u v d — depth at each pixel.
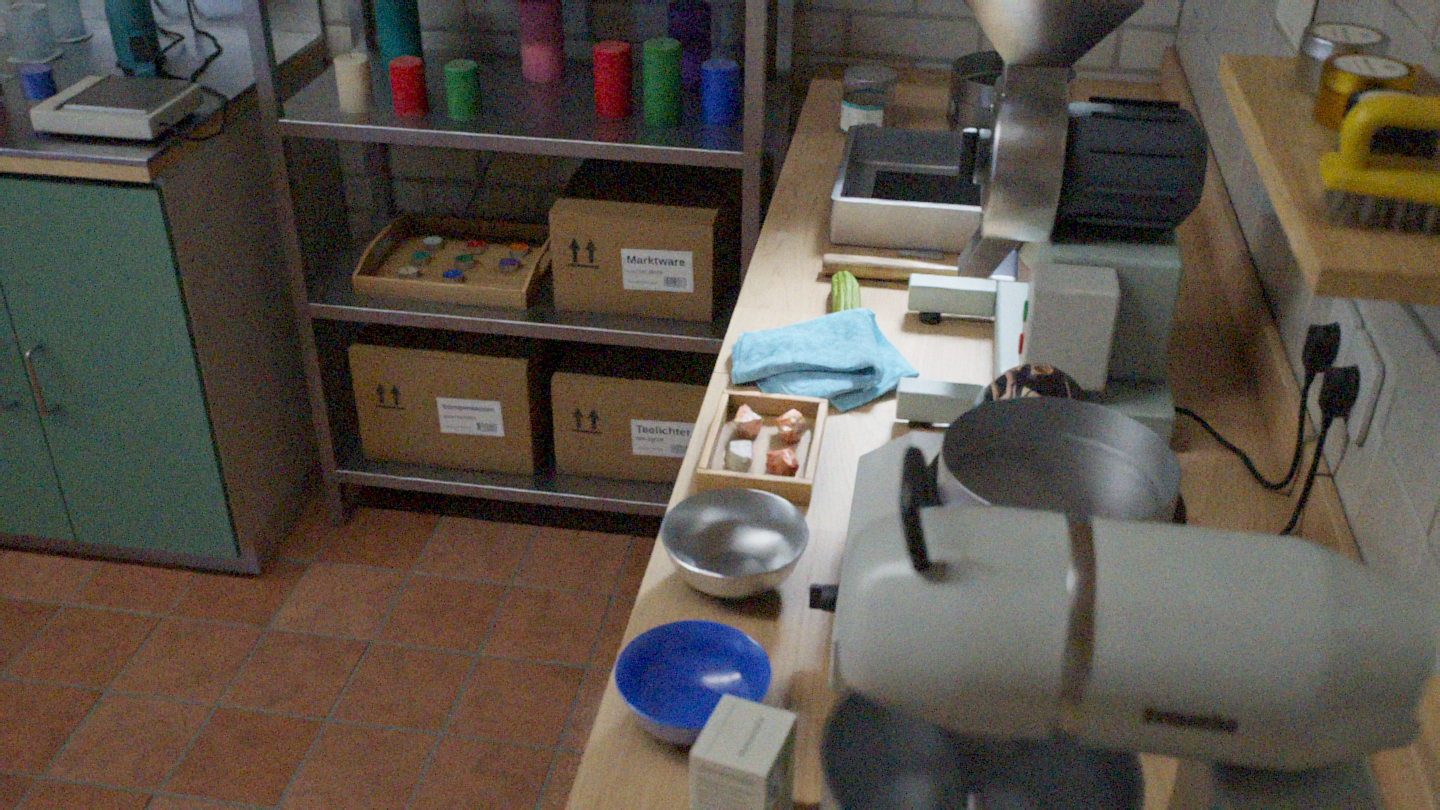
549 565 2.788
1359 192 0.902
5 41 2.721
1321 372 1.371
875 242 1.954
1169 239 1.520
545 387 2.823
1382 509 1.217
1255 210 1.798
